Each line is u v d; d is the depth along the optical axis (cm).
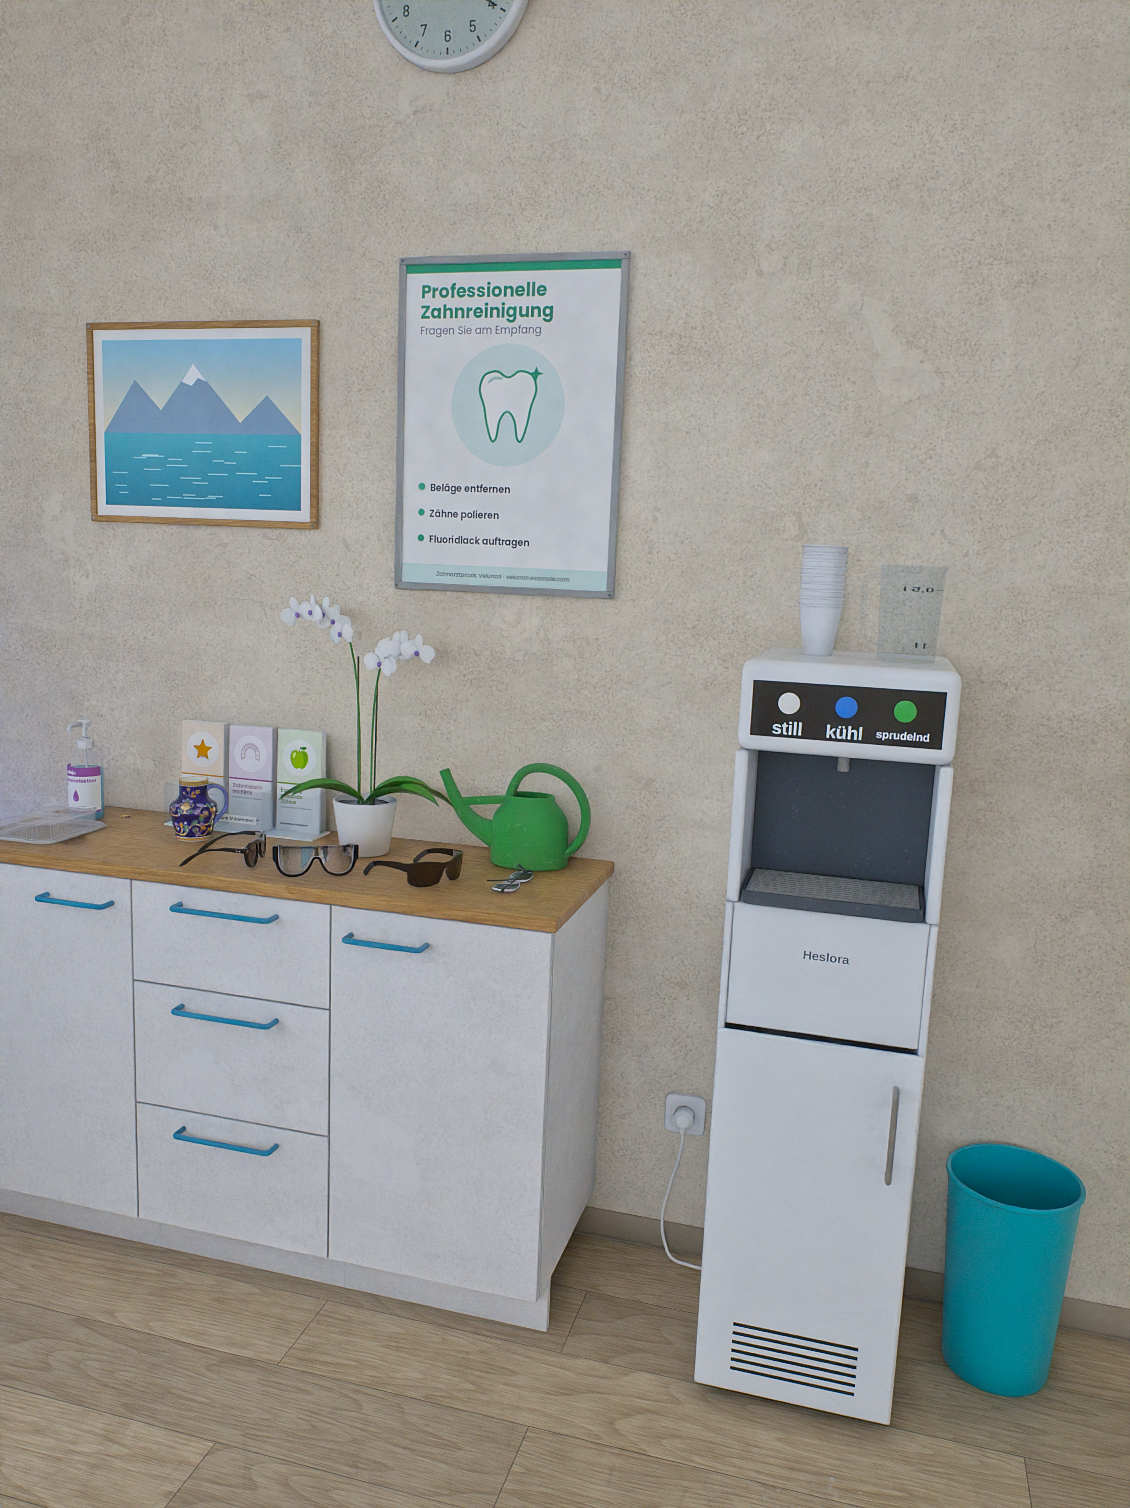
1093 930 204.3
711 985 224.7
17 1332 202.1
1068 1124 210.5
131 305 236.3
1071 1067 208.8
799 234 200.2
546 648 223.5
